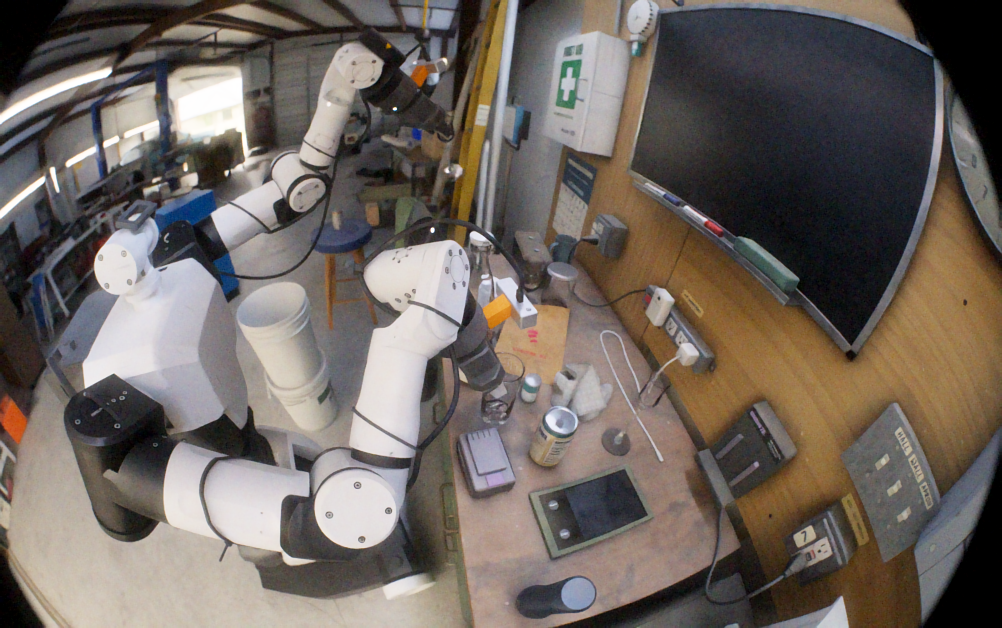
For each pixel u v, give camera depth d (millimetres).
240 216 472
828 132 228
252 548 743
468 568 419
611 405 693
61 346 178
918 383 135
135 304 256
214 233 446
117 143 4262
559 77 918
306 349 1219
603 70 709
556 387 673
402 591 857
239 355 1806
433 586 1024
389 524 255
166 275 329
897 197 141
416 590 980
